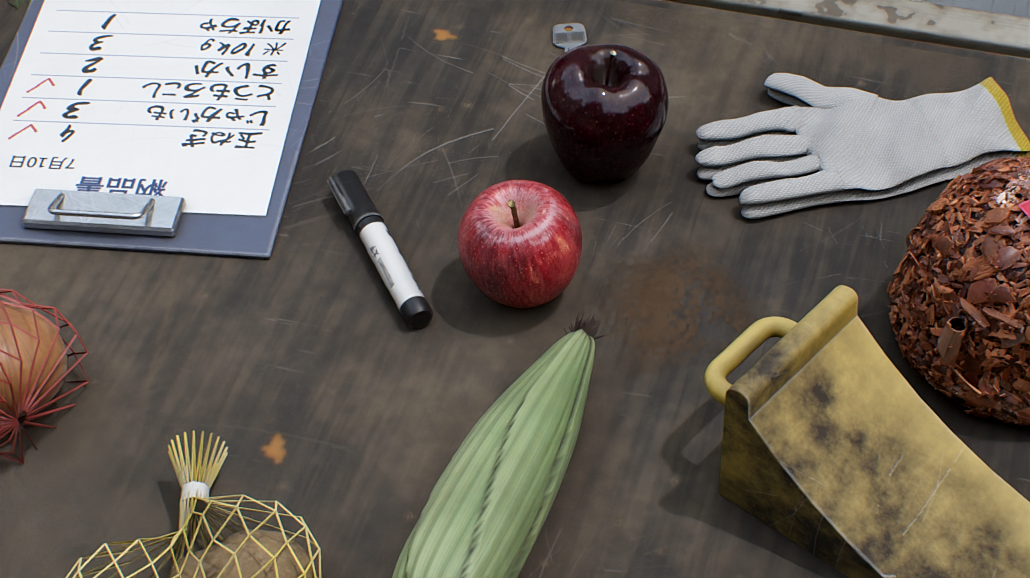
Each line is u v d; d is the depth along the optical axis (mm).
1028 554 1091
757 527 1118
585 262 1263
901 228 1275
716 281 1248
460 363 1208
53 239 1287
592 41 1412
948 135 1308
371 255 1257
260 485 1149
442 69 1396
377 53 1410
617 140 1254
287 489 1147
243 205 1301
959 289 1128
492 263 1188
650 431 1167
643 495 1135
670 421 1172
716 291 1242
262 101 1371
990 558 1087
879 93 1364
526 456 1084
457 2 1447
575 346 1165
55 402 1197
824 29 1413
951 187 1172
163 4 1448
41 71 1401
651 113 1258
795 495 1081
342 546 1118
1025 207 1112
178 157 1335
